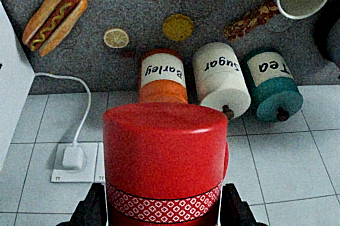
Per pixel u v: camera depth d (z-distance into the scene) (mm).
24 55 478
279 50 539
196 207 144
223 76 451
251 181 471
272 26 490
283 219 424
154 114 161
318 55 555
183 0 438
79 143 516
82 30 471
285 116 463
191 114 164
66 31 424
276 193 455
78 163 454
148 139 131
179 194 138
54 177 457
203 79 469
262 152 510
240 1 445
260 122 557
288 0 397
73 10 394
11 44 429
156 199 137
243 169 486
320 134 539
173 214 140
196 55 521
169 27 466
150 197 137
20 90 462
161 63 485
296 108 487
